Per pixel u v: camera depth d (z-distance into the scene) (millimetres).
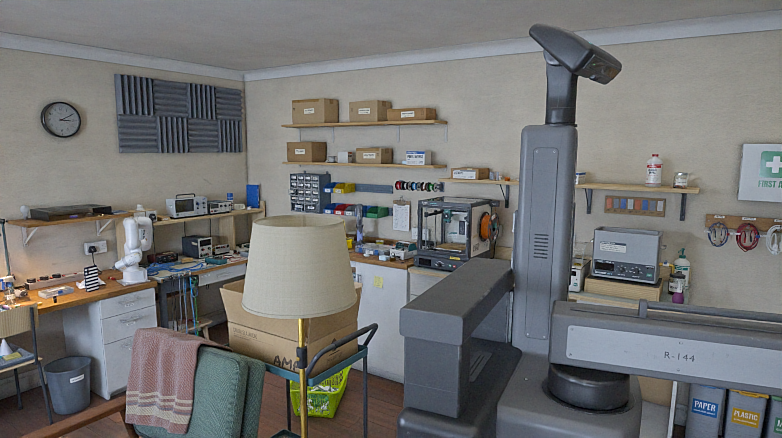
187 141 4269
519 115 3329
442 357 790
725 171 2731
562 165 989
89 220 3345
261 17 2725
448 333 771
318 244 1340
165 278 3542
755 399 2492
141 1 2417
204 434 1873
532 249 1036
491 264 1108
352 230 4237
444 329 773
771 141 2600
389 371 3508
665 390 3014
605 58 927
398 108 3839
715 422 2607
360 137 4071
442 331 775
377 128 3968
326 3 2459
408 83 3763
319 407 3063
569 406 846
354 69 4013
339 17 2723
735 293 2775
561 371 869
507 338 1105
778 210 2620
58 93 3394
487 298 894
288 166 4556
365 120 3785
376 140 3988
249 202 4799
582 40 873
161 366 1980
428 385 807
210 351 1933
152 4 2469
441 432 776
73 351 3460
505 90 3360
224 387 1854
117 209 3817
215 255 4306
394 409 3188
